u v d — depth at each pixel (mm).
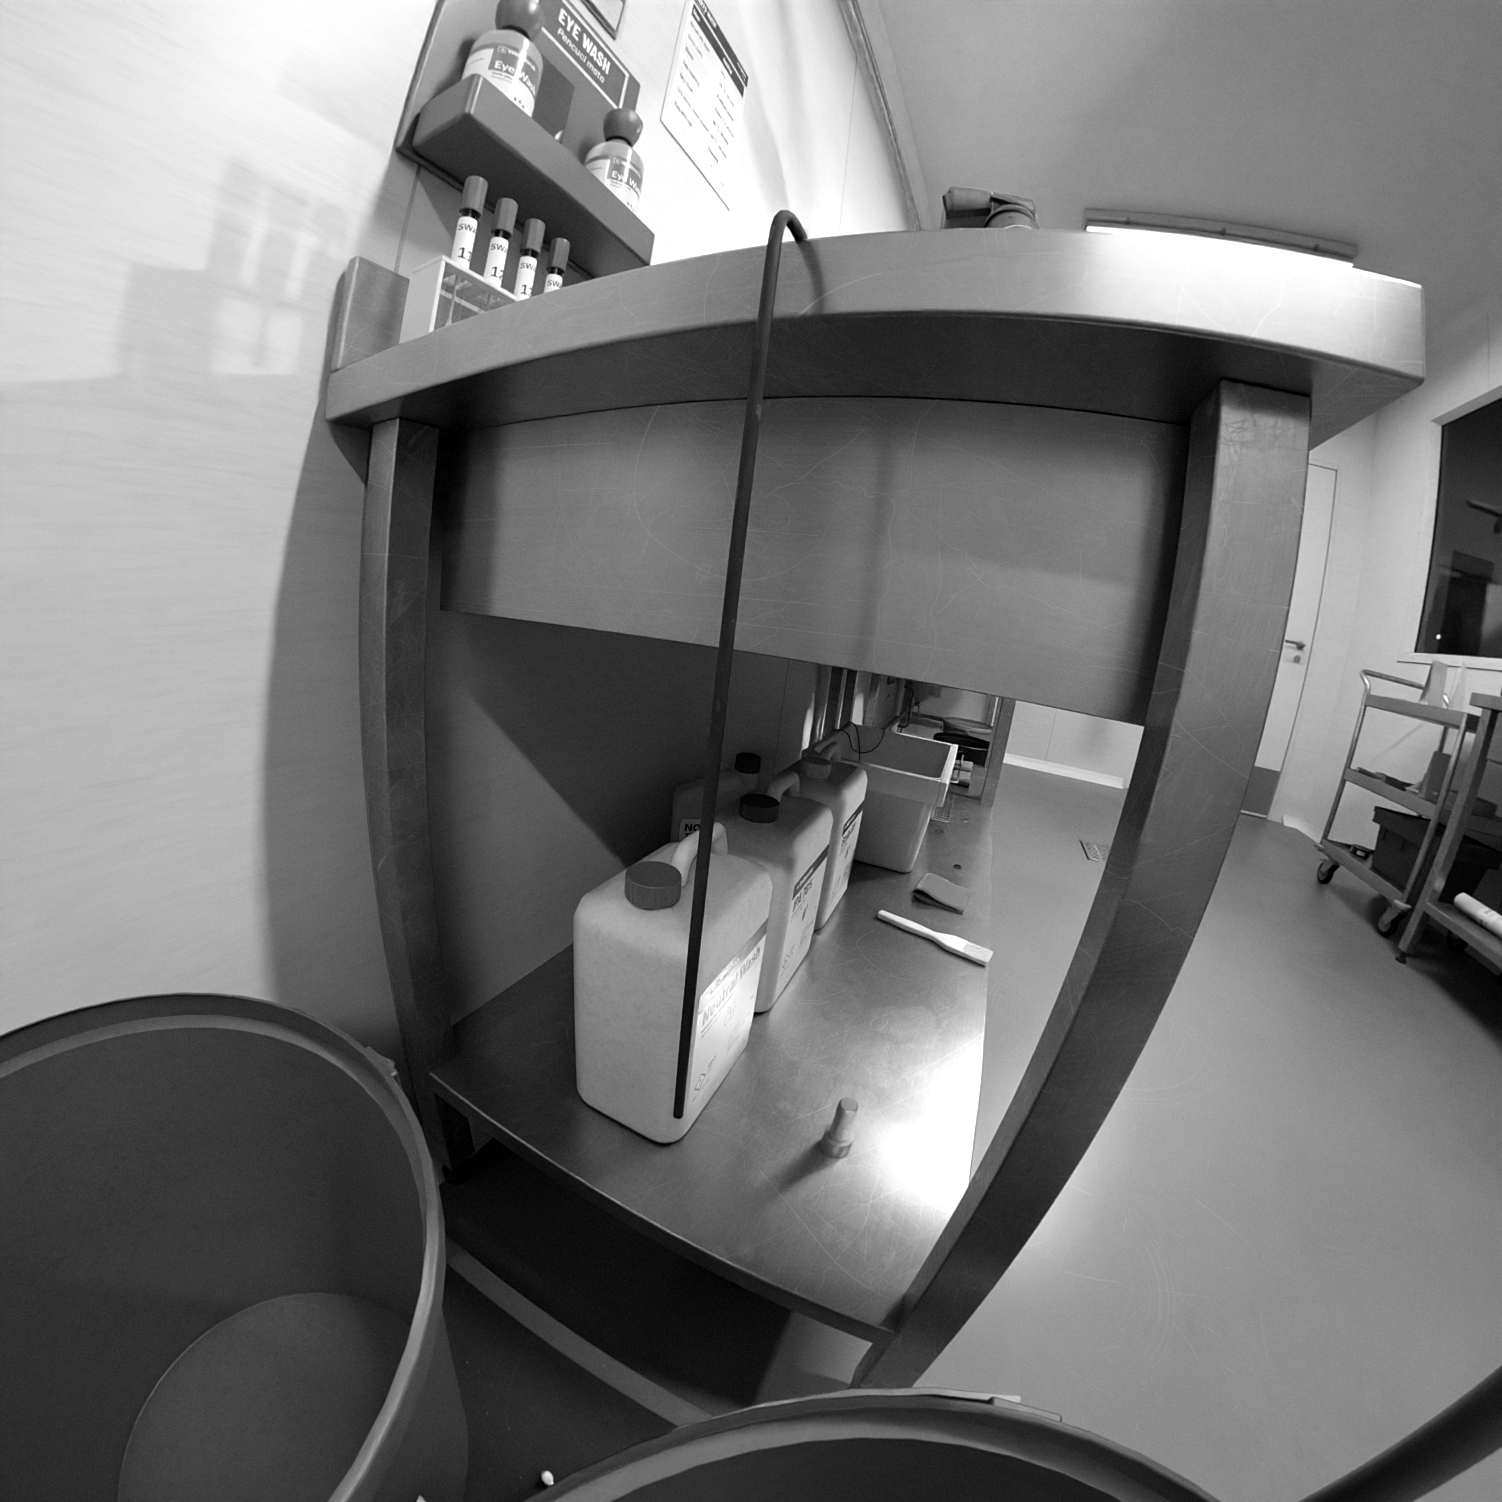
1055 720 3085
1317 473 2172
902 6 970
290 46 203
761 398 180
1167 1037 919
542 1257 487
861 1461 126
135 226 187
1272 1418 267
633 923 434
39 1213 150
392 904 451
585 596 367
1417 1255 372
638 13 446
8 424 168
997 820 2170
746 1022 576
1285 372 137
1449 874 1136
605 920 437
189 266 226
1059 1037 234
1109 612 239
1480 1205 396
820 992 727
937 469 262
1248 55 750
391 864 438
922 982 765
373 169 304
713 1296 473
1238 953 1226
